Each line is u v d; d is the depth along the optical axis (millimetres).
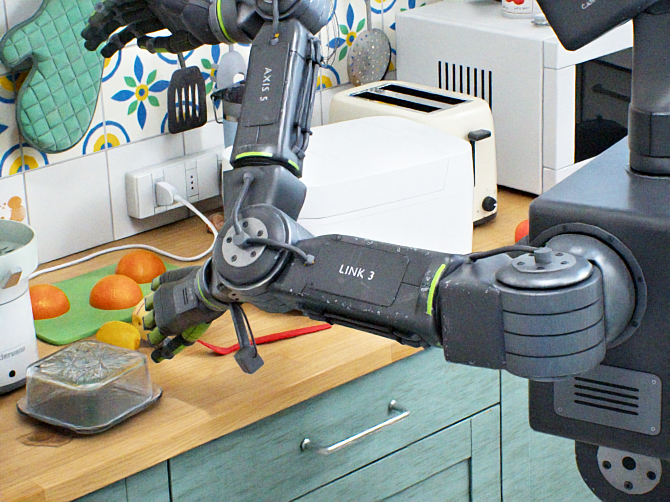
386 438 2366
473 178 2456
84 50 2517
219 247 1713
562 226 1598
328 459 2295
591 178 1665
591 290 1504
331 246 1659
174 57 2718
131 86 2674
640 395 1612
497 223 2728
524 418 2568
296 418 2235
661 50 1626
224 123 2621
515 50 2762
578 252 1554
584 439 1662
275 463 2228
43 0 2468
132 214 2718
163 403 2149
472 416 2485
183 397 2163
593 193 1622
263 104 1779
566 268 1510
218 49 2776
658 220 1552
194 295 2028
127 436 2066
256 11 1829
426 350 2381
